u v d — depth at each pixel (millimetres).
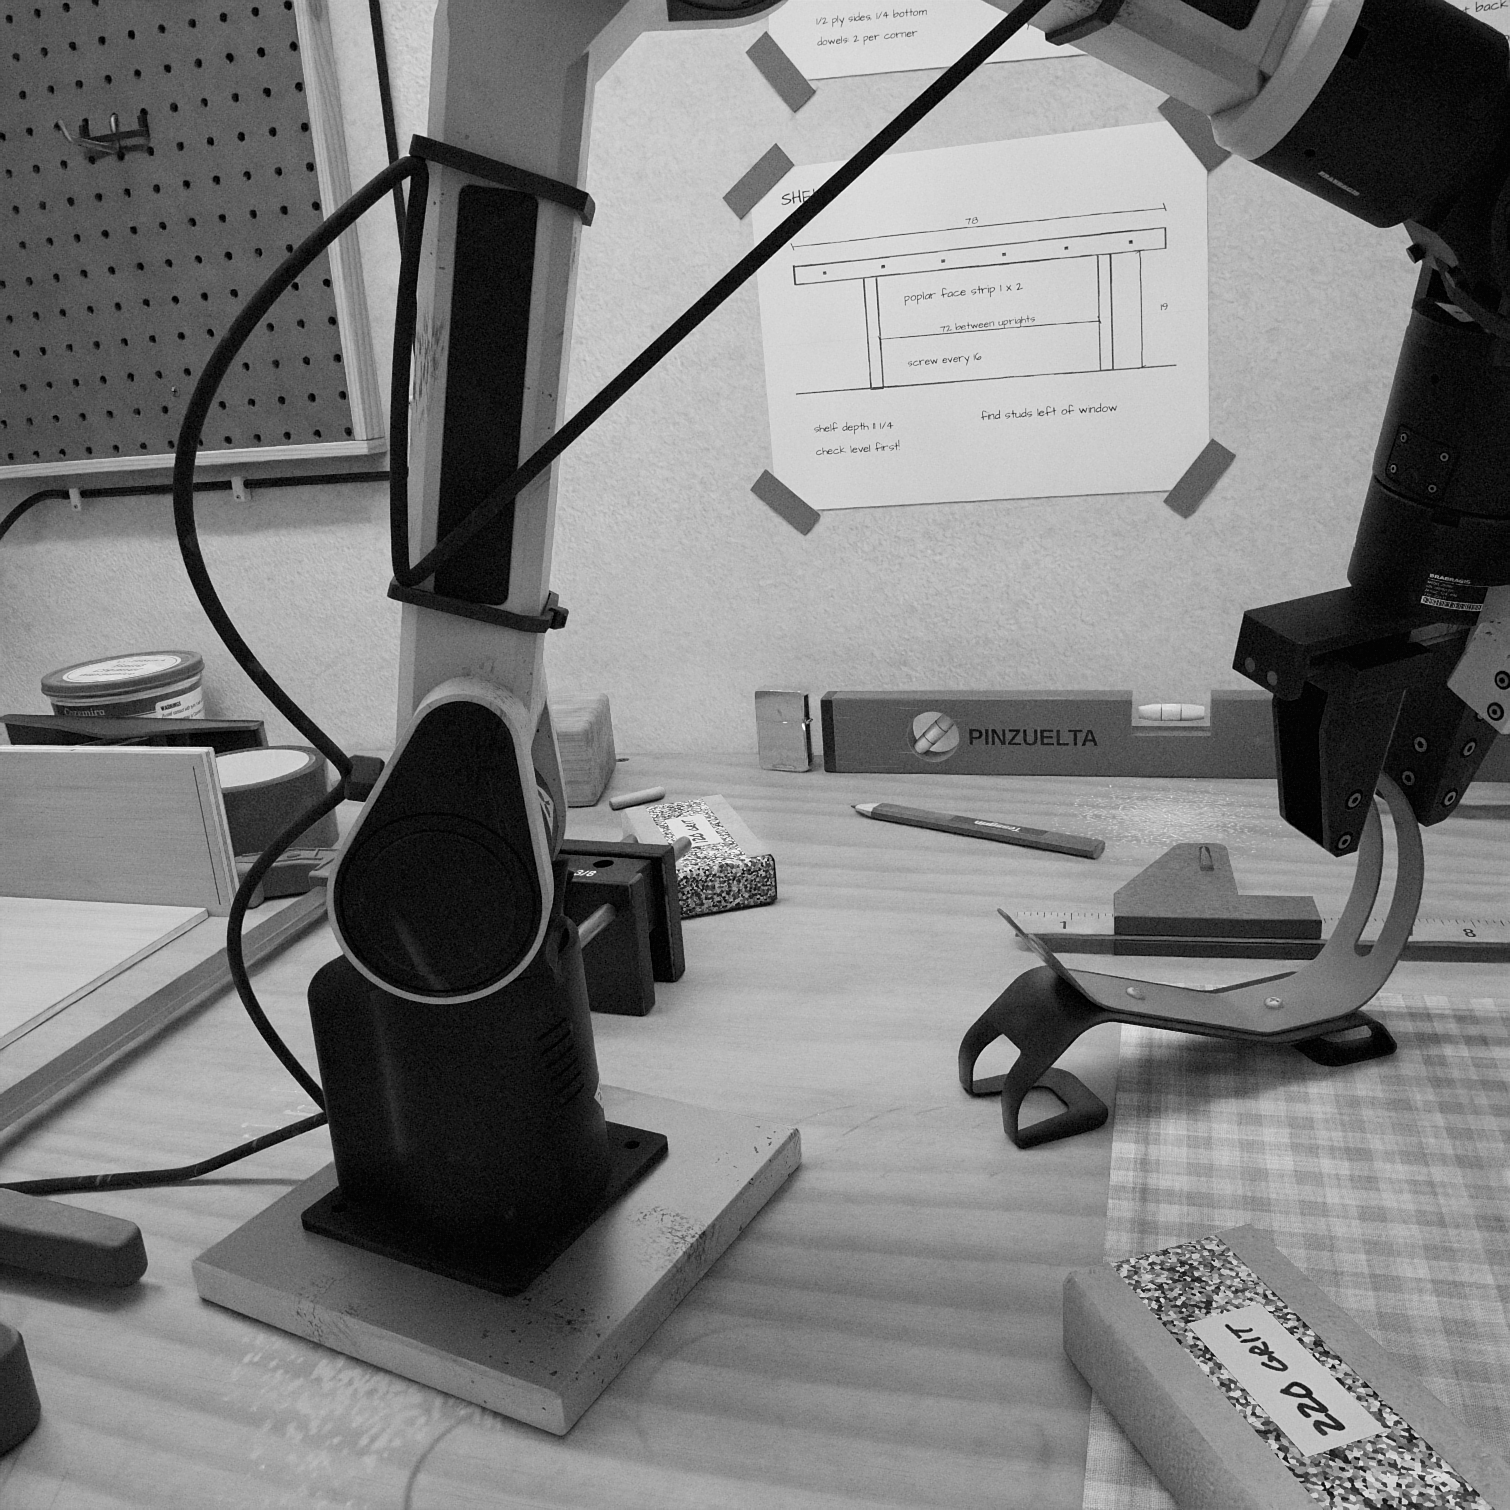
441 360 367
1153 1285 377
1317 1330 354
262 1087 580
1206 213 819
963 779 909
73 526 1109
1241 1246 390
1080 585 905
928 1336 407
